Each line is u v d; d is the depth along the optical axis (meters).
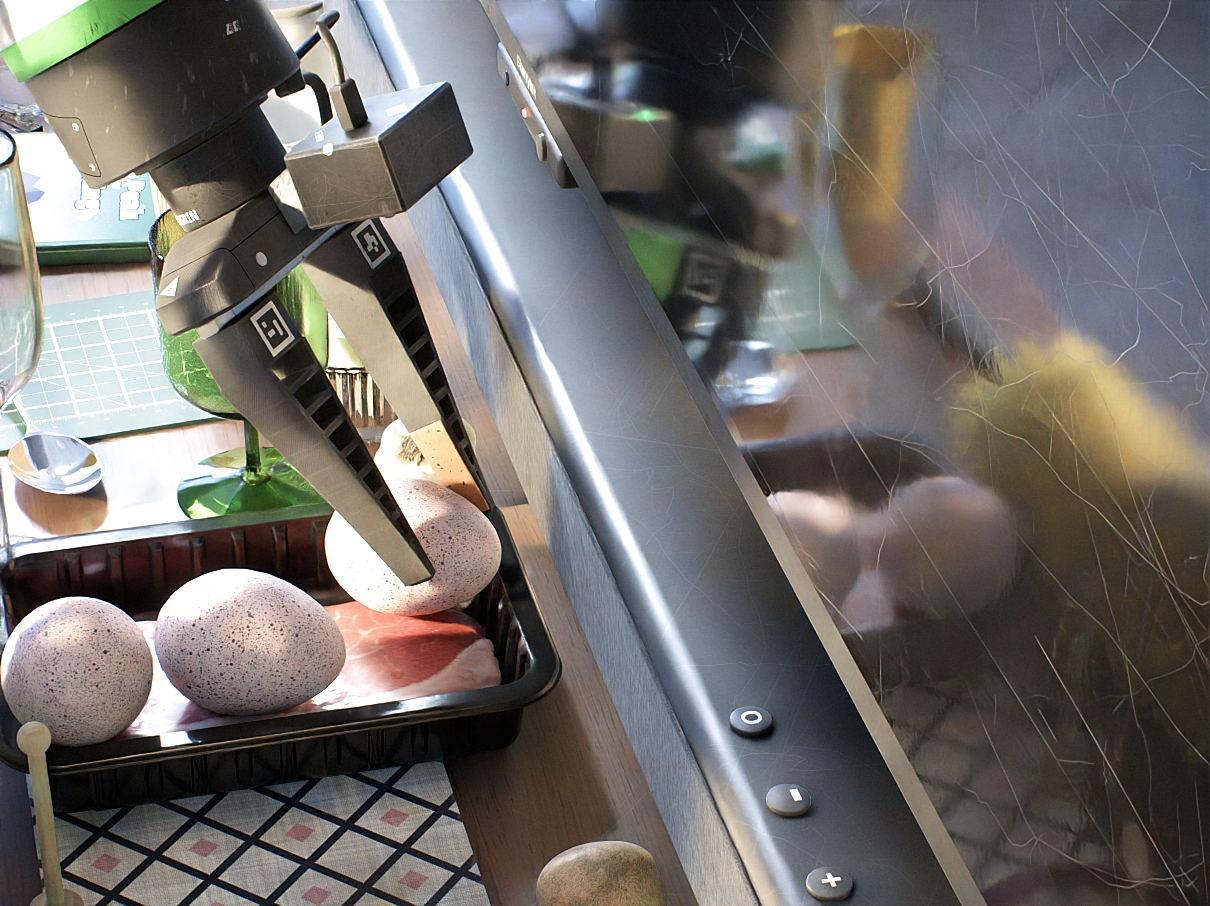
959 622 0.673
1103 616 0.586
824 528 0.768
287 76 1.166
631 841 1.174
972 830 0.683
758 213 0.790
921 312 0.670
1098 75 0.554
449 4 1.390
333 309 1.239
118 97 1.137
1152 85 0.530
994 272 0.621
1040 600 0.620
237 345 1.152
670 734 0.952
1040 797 0.635
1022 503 0.623
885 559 0.721
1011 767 0.651
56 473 1.388
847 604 0.757
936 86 0.641
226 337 1.153
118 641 1.136
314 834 1.170
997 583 0.644
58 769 1.138
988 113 0.612
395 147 1.128
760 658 0.963
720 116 0.815
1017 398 0.618
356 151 1.125
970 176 0.628
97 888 1.141
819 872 0.872
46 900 1.096
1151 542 0.558
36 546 1.262
